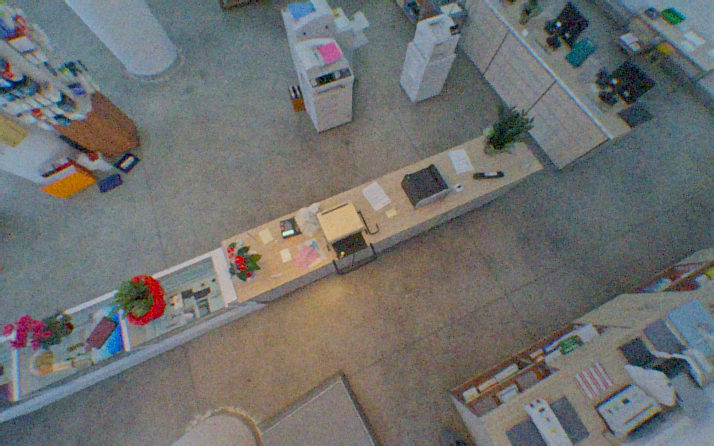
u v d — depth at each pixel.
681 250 3.620
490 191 2.829
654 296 2.871
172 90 4.428
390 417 2.939
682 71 4.602
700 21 4.222
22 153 3.321
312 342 3.180
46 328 2.143
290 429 2.512
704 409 2.029
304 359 3.119
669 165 4.068
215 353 3.127
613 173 4.008
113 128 3.580
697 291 2.556
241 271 2.215
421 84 3.986
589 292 3.418
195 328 2.782
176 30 4.897
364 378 3.061
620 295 3.285
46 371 2.069
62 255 3.488
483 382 2.916
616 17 5.107
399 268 3.489
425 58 3.680
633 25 4.543
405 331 3.234
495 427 2.169
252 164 3.979
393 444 2.857
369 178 3.926
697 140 4.229
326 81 3.302
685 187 3.945
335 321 3.262
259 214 3.715
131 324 2.398
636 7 4.628
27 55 2.600
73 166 3.584
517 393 2.542
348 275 3.450
